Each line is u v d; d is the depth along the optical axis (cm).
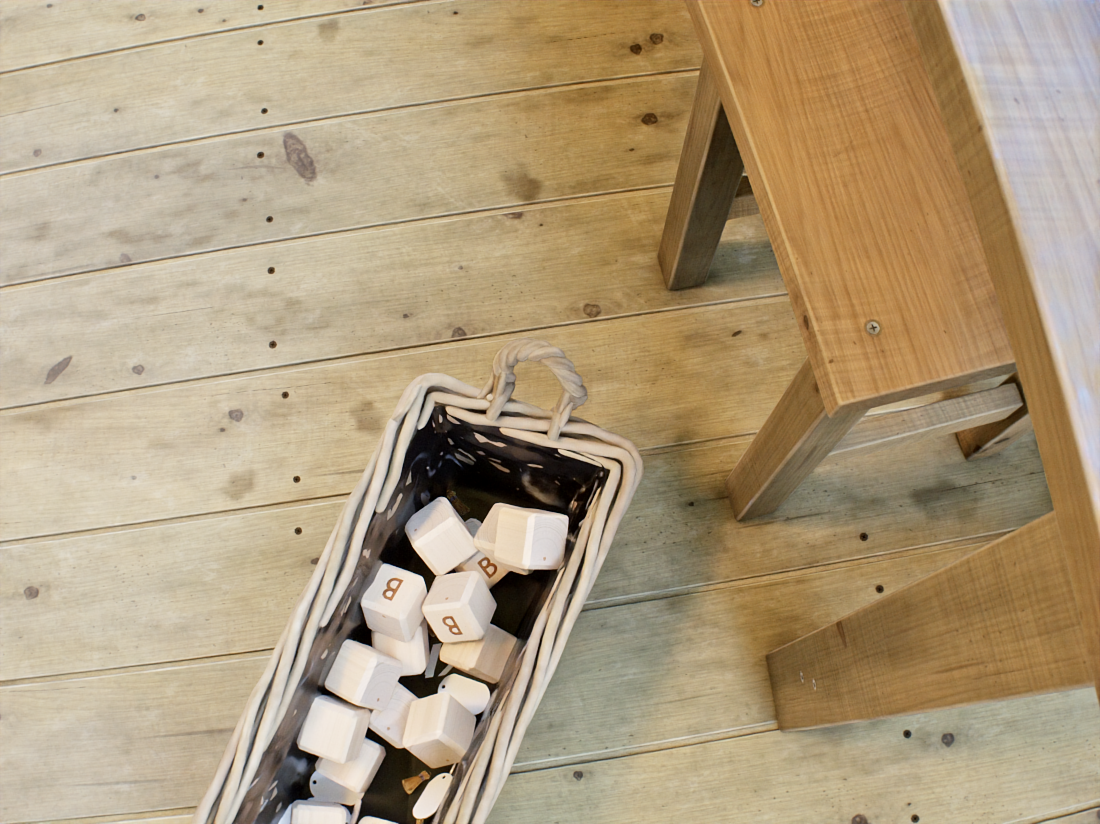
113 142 123.1
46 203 120.9
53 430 113.3
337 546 92.2
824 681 86.4
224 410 113.9
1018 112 37.7
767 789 103.3
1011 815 102.2
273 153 122.5
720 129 87.3
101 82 125.4
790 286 71.1
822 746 104.4
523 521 93.1
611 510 95.2
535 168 121.8
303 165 122.0
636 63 125.8
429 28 127.1
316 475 112.0
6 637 107.1
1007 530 110.4
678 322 116.7
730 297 117.5
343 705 95.1
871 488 111.7
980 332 68.4
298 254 118.9
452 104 124.7
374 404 114.1
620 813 102.7
